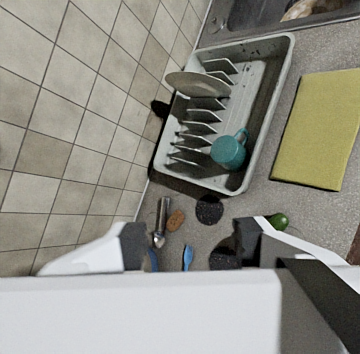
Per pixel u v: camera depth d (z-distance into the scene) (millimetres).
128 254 82
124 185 655
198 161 603
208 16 713
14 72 373
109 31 482
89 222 593
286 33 454
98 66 485
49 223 504
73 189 526
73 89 458
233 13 663
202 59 640
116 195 642
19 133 405
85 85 475
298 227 427
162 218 629
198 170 597
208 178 571
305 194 431
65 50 425
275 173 466
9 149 400
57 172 483
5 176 408
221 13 675
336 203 396
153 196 706
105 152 567
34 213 470
